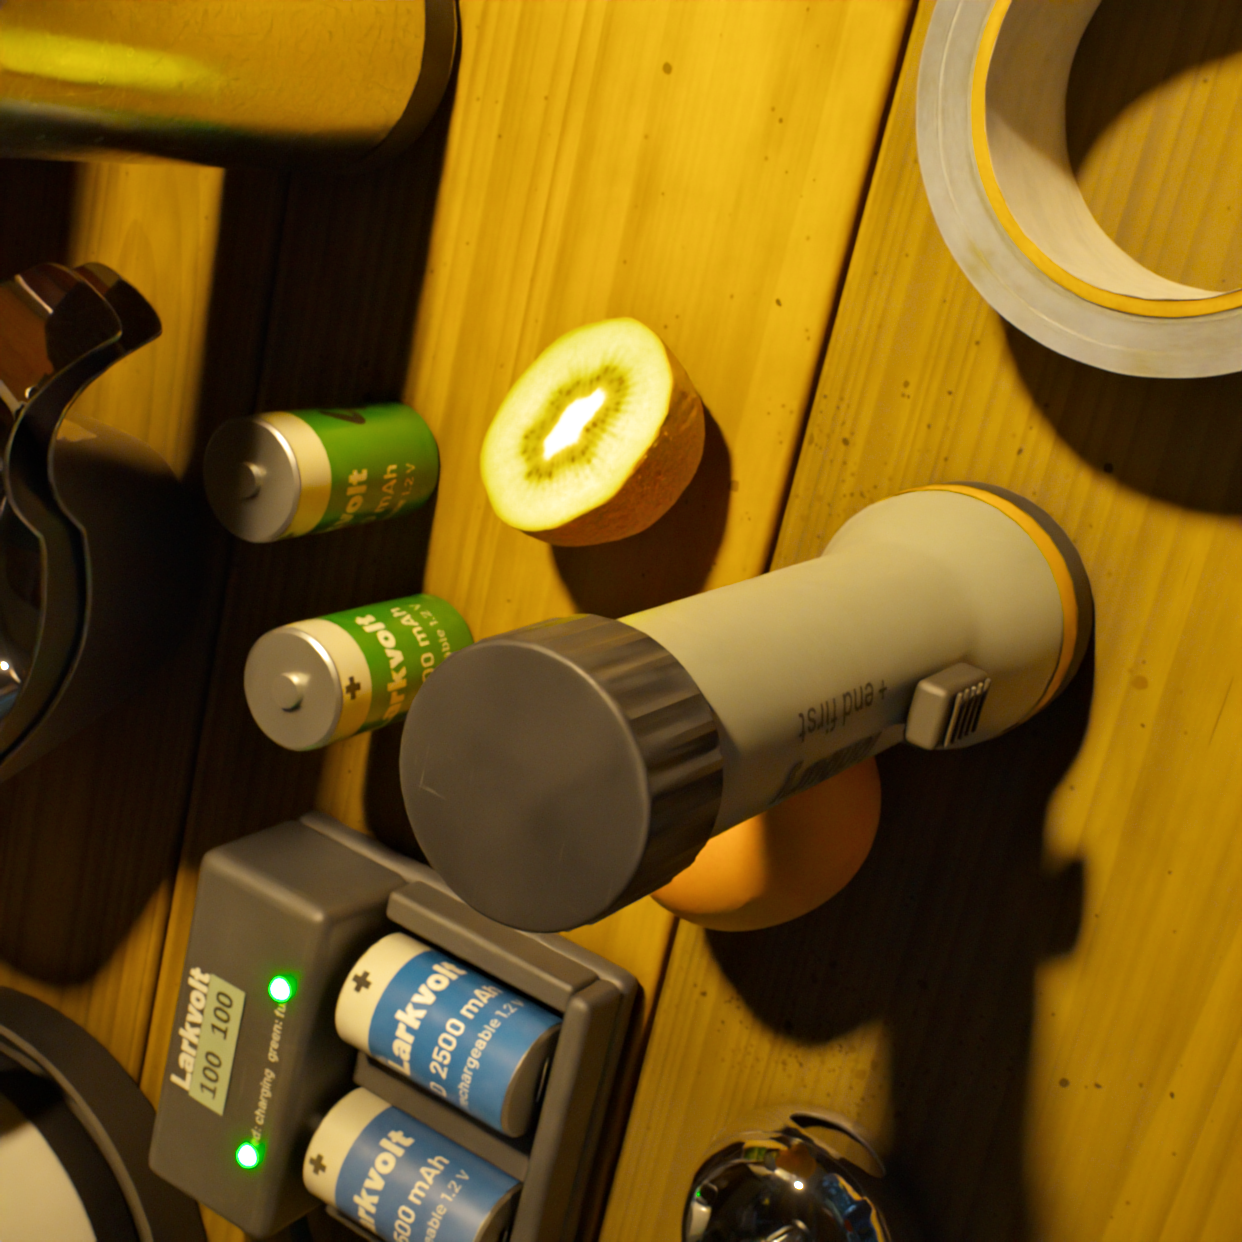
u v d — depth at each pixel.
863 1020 0.509
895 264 0.470
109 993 0.661
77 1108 0.657
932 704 0.390
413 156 0.539
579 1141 0.544
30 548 0.622
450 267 0.539
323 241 0.561
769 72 0.479
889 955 0.502
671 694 0.318
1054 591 0.438
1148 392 0.443
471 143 0.528
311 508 0.510
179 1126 0.576
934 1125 0.503
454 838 0.326
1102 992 0.473
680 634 0.341
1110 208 0.441
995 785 0.479
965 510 0.440
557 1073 0.527
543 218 0.520
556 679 0.310
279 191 0.567
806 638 0.364
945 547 0.428
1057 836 0.472
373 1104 0.565
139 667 0.596
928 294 0.467
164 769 0.630
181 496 0.594
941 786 0.486
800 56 0.474
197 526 0.605
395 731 0.577
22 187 0.620
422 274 0.544
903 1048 0.504
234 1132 0.565
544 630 0.319
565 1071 0.526
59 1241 0.624
